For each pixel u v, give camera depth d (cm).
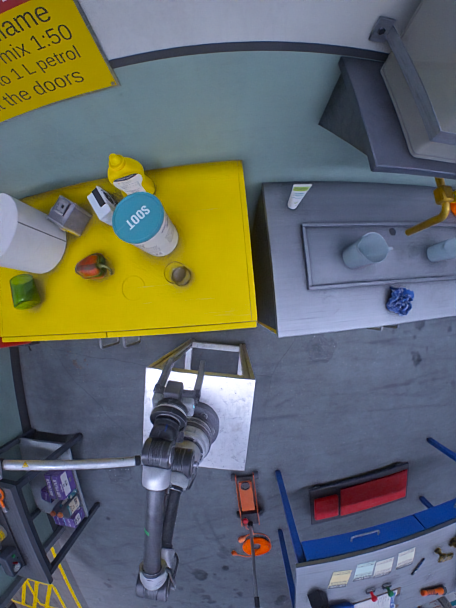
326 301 80.4
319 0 22.6
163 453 32.8
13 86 28.5
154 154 59.8
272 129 54.0
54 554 160.1
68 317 65.0
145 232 48.4
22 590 156.3
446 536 80.9
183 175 66.6
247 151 63.1
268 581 160.6
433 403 167.5
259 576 160.9
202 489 164.8
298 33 28.5
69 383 167.7
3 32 19.2
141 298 65.3
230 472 165.5
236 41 30.0
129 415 167.0
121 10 22.1
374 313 80.3
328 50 31.3
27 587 156.9
